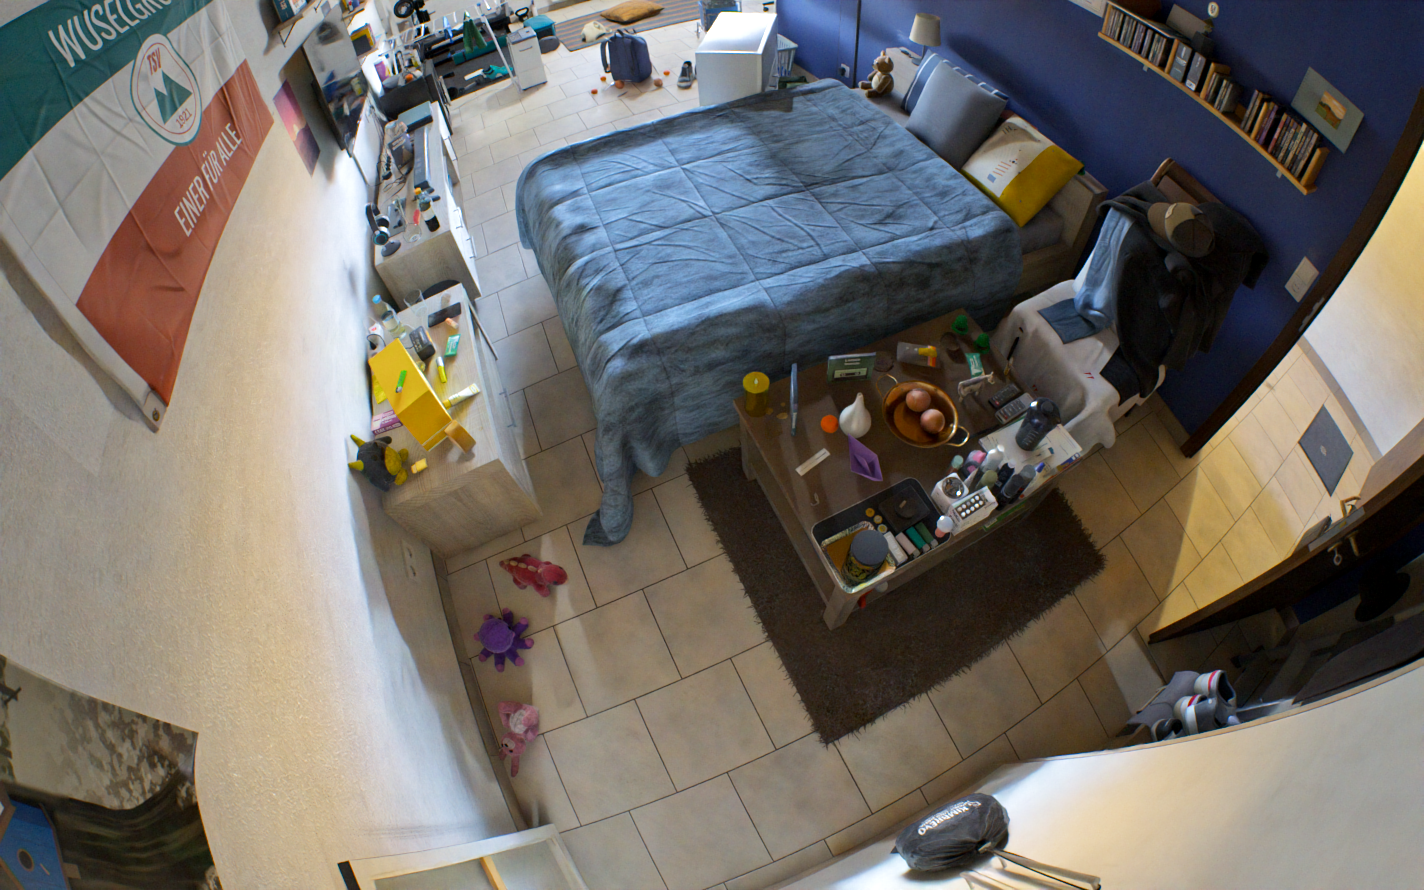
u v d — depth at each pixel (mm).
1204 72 1148
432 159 2684
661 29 4644
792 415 1633
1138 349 1720
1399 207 1246
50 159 317
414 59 3161
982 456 1553
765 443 1718
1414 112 449
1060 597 1846
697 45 4328
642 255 1992
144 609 508
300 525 1128
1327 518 1600
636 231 2065
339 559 1266
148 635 496
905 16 2538
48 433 366
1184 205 1395
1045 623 1808
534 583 1893
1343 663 635
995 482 1520
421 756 1198
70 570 363
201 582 684
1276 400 2219
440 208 2400
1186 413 2030
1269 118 989
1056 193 2138
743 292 1871
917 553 1505
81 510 419
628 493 1962
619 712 1752
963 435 1699
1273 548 1813
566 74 4186
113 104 482
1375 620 849
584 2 5511
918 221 2045
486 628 1764
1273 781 365
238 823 490
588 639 1882
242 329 1074
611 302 1884
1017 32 1947
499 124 3783
